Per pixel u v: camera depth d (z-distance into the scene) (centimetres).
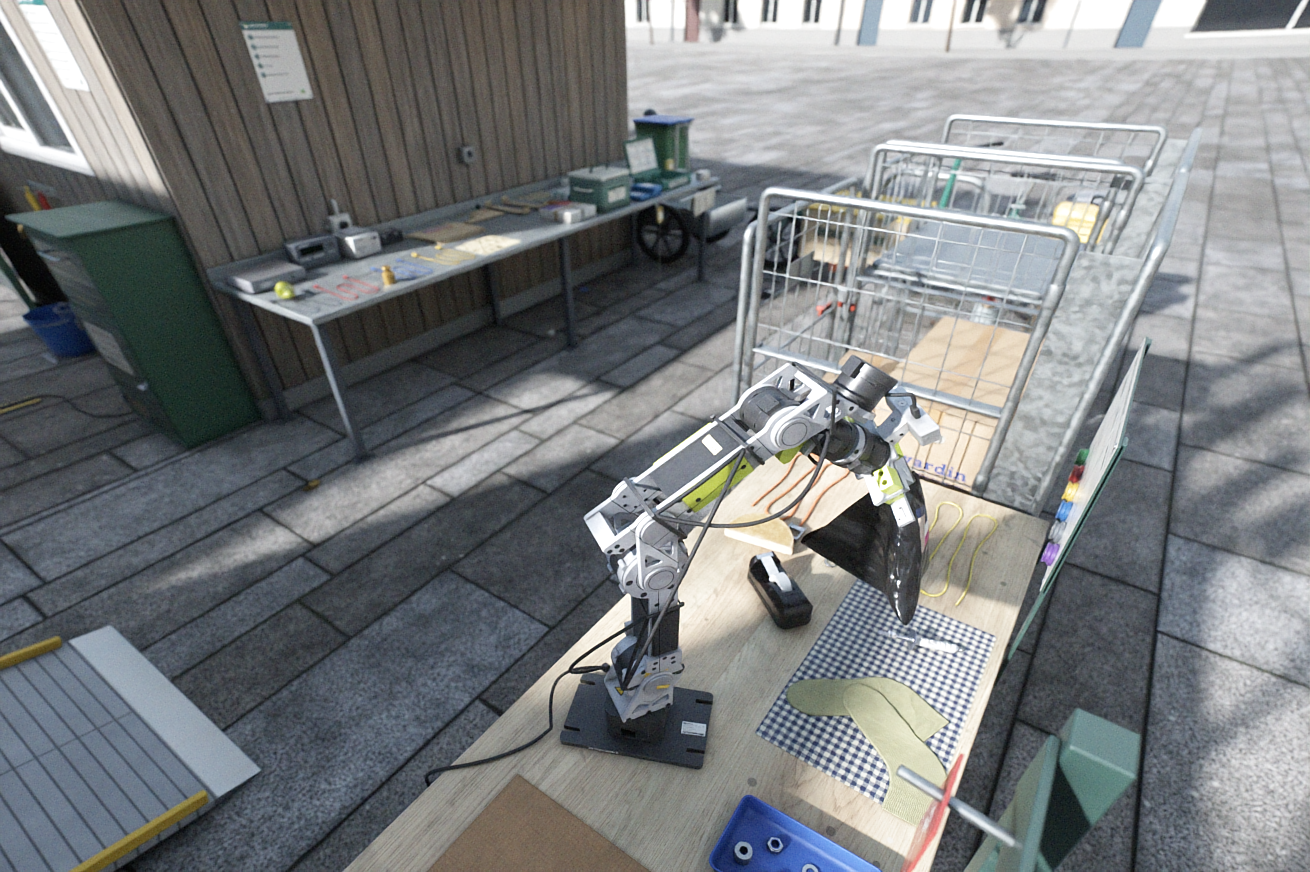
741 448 71.3
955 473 163.7
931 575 127.3
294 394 336.2
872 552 102.5
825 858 84.8
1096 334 126.3
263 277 273.6
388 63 314.2
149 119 249.8
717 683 107.3
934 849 86.1
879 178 206.6
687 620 118.5
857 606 120.8
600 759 96.5
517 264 429.8
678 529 77.3
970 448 158.1
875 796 91.7
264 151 284.5
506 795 91.7
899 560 92.4
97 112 259.7
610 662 110.9
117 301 266.2
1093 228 182.0
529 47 375.9
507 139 386.8
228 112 269.0
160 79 248.4
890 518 94.9
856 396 76.1
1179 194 139.3
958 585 125.0
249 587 236.1
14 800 165.1
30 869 151.6
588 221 360.2
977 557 131.3
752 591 124.2
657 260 527.7
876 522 98.7
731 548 134.1
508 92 375.4
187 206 268.9
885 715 101.5
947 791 47.5
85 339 390.2
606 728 99.5
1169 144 217.5
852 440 79.4
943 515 142.2
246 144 278.1
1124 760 45.6
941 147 192.4
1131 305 119.8
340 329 344.5
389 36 310.1
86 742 180.8
